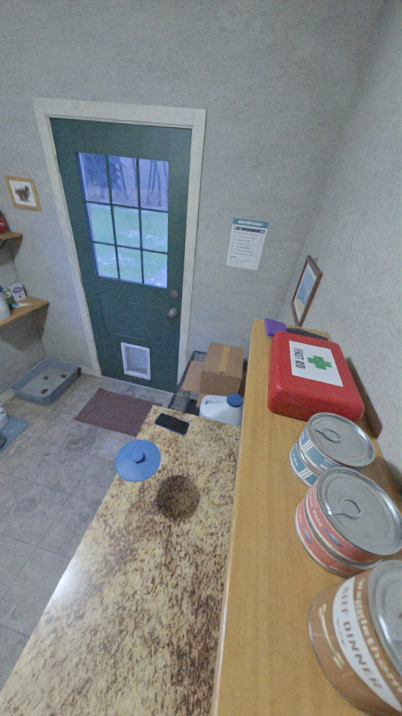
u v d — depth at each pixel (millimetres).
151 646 558
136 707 492
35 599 1217
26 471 1721
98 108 1284
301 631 224
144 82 1194
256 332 692
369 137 759
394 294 459
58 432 2000
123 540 715
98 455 1870
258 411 444
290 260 1501
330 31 978
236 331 1883
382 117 694
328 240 948
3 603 1196
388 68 729
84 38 1155
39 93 1317
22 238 1856
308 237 1320
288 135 1182
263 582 250
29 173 1569
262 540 280
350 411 391
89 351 2392
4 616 1162
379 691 159
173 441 1004
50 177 1540
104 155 1424
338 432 326
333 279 799
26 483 1656
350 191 822
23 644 1099
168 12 1049
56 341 2441
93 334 2266
